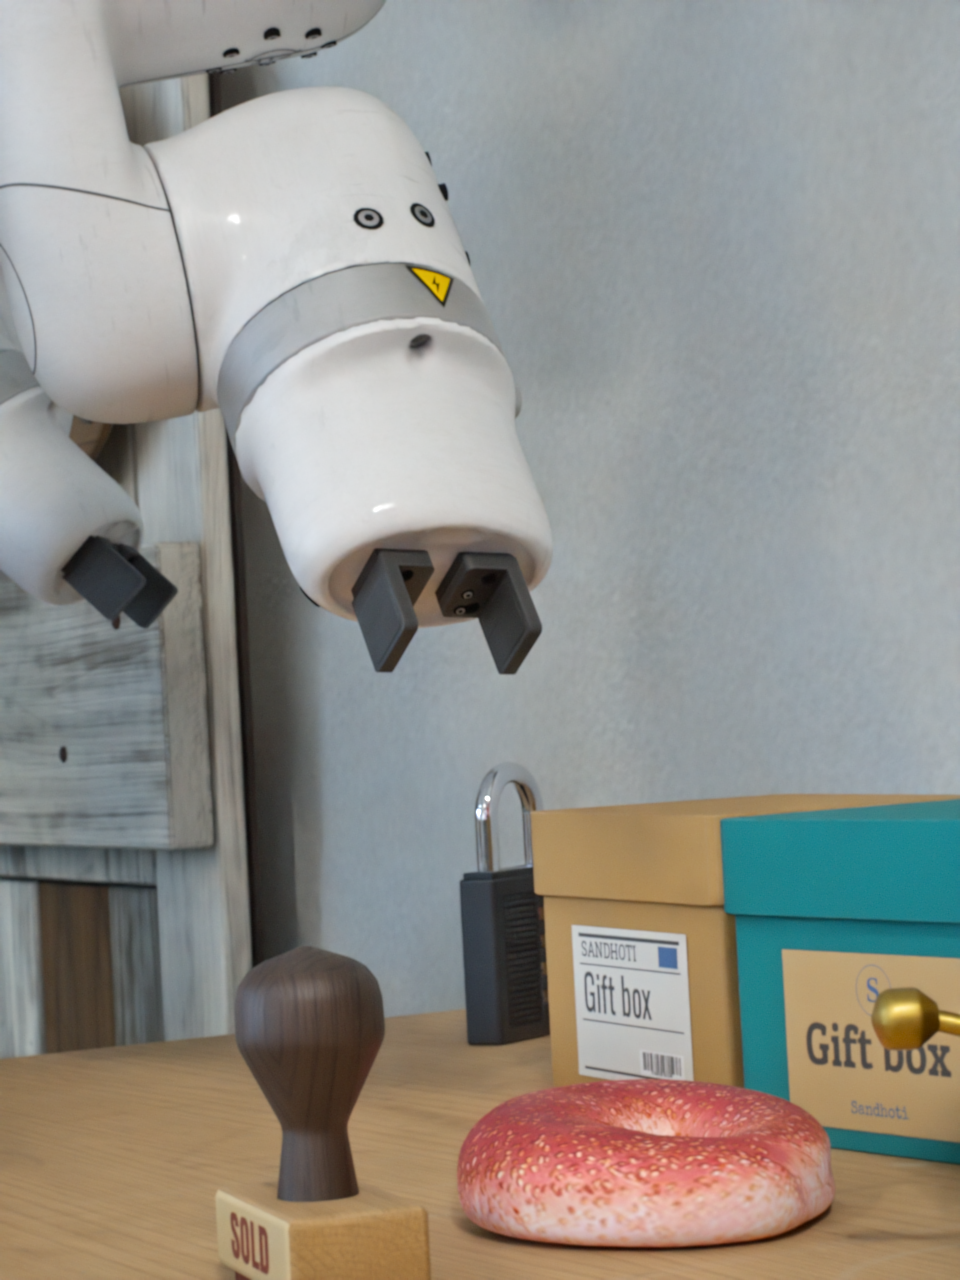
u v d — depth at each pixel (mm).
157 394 852
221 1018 1436
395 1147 853
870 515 1082
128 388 848
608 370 1223
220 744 1436
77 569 1140
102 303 835
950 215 1040
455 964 1343
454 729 1337
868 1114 797
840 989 804
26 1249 718
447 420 817
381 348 817
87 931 1600
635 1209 669
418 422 812
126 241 833
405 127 873
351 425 808
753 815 874
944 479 1047
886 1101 791
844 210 1090
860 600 1089
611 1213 670
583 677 1246
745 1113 716
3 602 1581
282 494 809
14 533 1130
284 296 826
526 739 1286
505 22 1282
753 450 1141
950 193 1040
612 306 1219
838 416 1096
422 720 1361
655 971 905
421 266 833
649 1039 910
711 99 1157
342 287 822
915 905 777
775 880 820
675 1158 674
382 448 804
